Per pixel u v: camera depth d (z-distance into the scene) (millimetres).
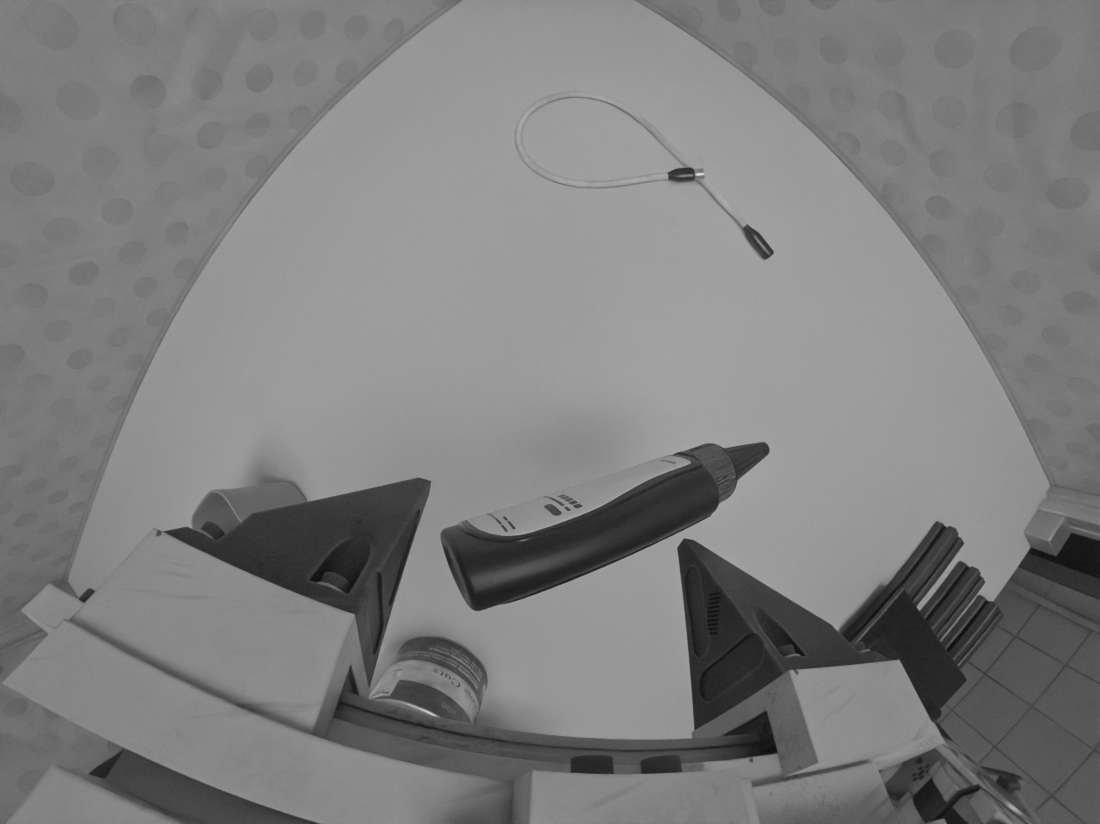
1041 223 175
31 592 314
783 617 88
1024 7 104
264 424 338
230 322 336
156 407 345
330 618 52
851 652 74
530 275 323
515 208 321
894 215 300
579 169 317
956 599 289
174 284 312
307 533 71
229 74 209
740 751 61
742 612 88
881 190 291
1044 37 106
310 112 306
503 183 320
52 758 249
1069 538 1105
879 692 61
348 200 326
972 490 313
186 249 299
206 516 256
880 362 313
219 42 184
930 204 254
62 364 237
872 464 318
